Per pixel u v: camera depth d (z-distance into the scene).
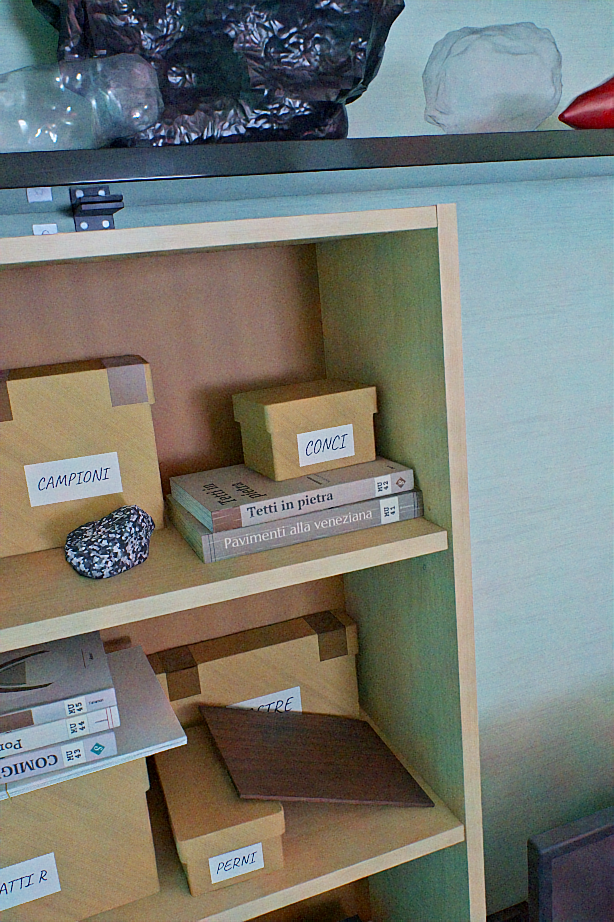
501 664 1.152
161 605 0.646
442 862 0.868
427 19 0.928
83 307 0.837
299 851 0.787
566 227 1.048
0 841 0.684
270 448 0.761
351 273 0.835
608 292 1.092
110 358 0.833
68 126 0.817
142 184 0.639
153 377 0.877
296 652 0.944
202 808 0.762
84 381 0.747
